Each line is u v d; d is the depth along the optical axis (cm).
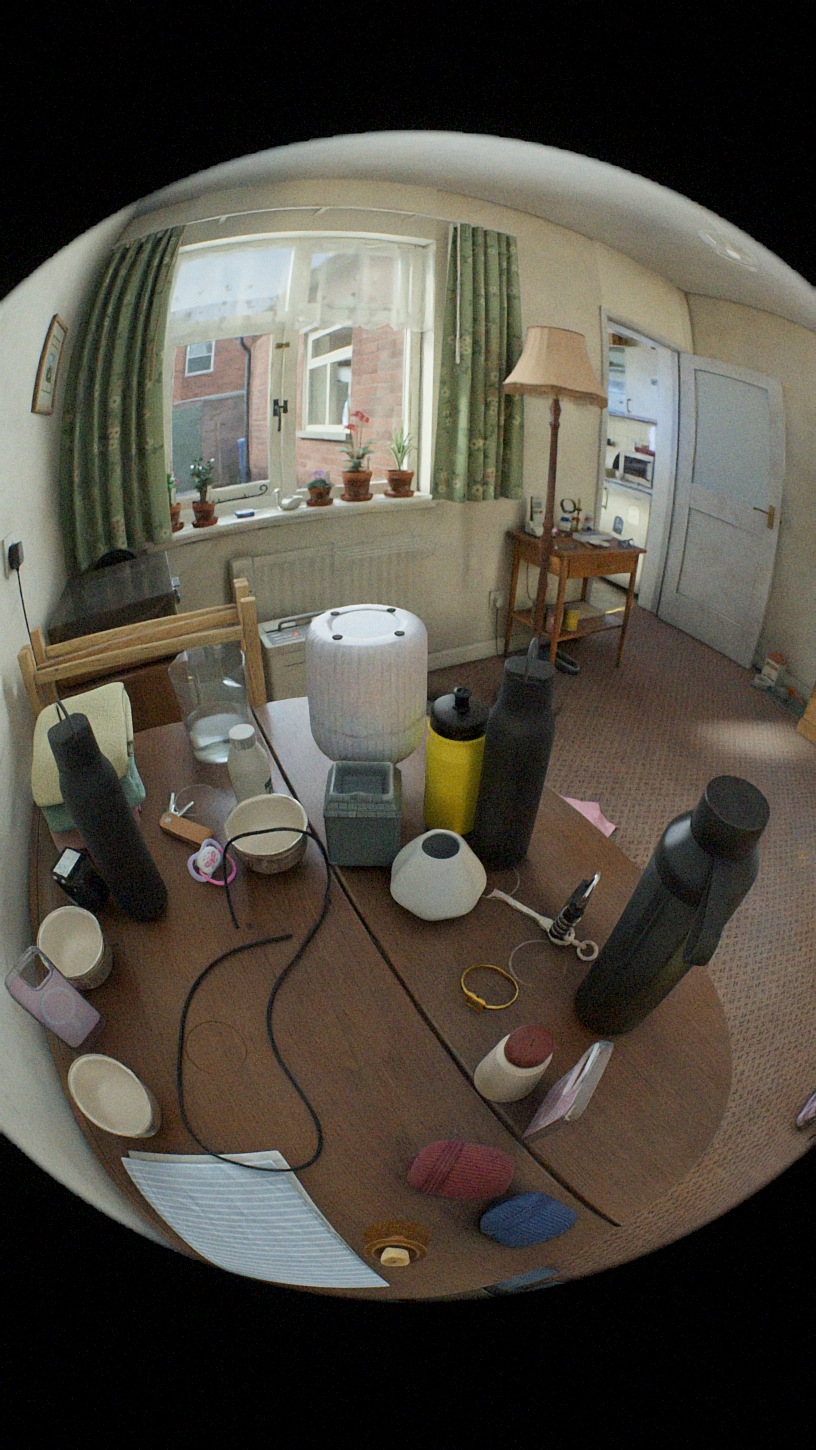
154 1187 18.9
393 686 59.6
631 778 189.8
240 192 70.9
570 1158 28.8
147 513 149.1
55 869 46.7
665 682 253.7
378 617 63.7
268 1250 14.6
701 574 285.9
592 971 42.0
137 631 89.1
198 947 49.5
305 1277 9.9
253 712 89.0
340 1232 20.7
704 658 281.5
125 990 42.5
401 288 156.5
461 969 49.7
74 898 50.7
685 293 188.5
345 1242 18.9
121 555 128.9
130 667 106.0
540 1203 21.4
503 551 240.9
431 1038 42.6
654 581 326.7
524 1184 26.7
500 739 51.4
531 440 214.6
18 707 73.5
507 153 41.4
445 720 57.5
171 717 113.8
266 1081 36.8
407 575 213.8
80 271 46.2
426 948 51.9
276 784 73.2
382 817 55.6
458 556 230.8
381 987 47.6
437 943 52.5
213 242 96.0
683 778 189.2
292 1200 23.3
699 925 27.0
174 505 159.4
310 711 65.2
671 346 213.3
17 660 76.4
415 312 164.3
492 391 173.6
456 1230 21.5
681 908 30.0
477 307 147.9
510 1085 33.3
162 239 70.0
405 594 218.2
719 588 276.7
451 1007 45.7
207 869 57.1
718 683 256.2
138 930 49.9
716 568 273.7
